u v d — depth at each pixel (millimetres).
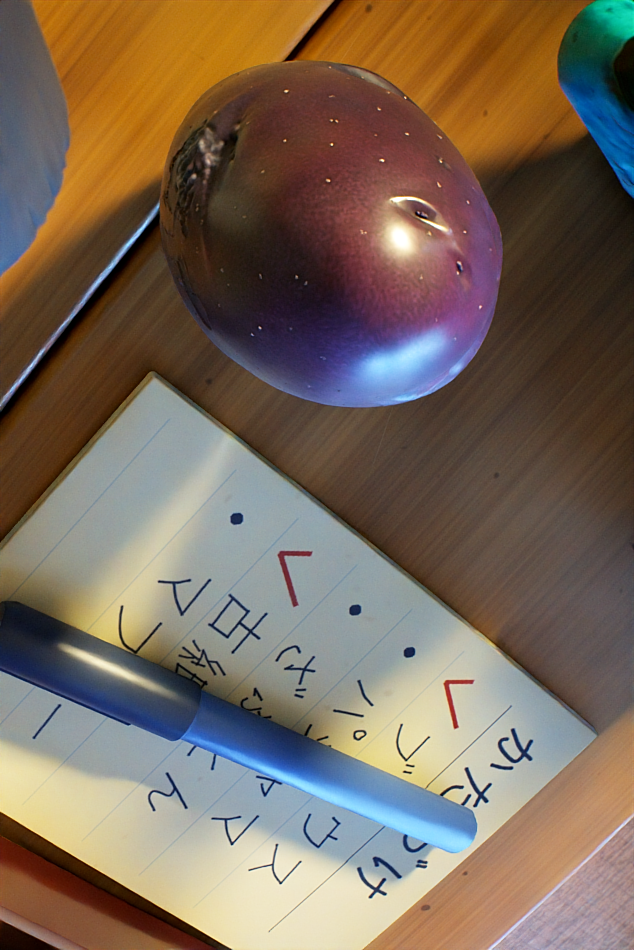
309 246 193
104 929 342
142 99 267
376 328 194
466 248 196
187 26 261
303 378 210
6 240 91
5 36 74
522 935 1328
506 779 345
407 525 314
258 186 201
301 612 319
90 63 263
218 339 227
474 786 346
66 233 279
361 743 337
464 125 272
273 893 358
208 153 213
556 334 294
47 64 86
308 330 199
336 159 195
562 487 312
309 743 327
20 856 344
